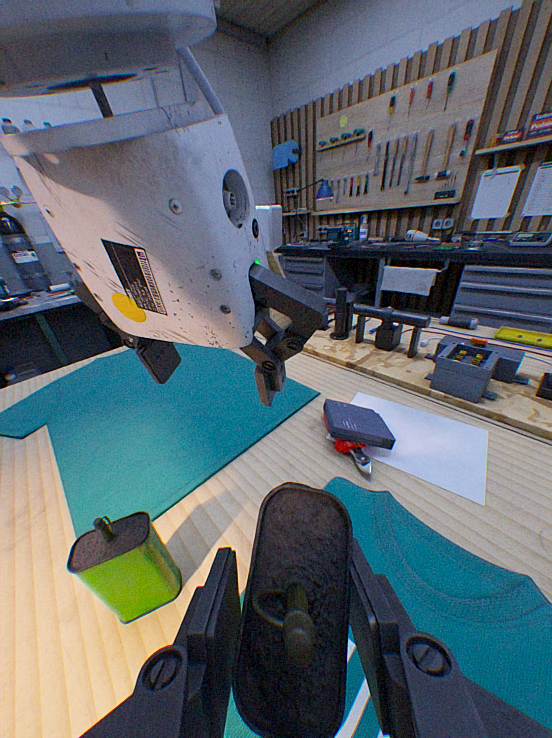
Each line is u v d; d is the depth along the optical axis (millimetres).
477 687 60
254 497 402
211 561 332
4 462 516
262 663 86
